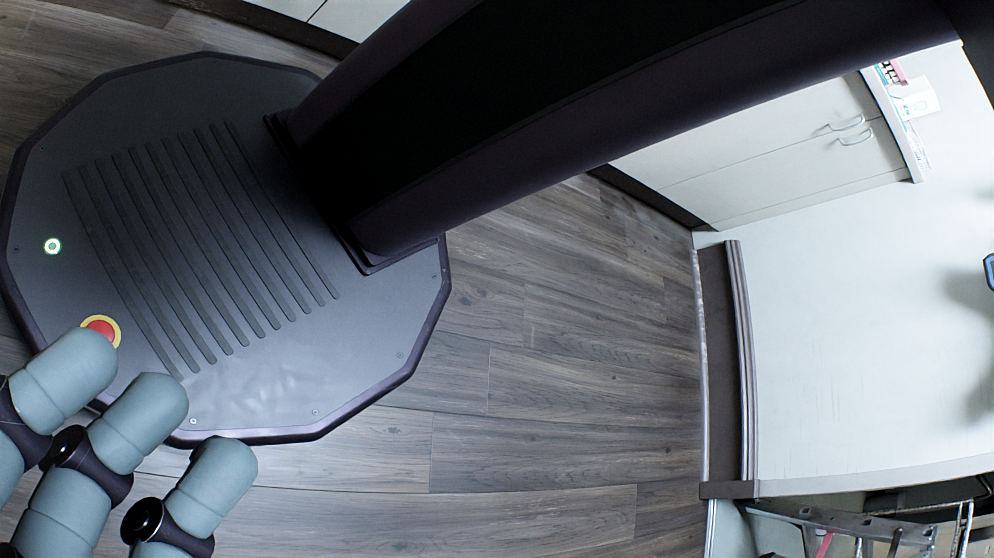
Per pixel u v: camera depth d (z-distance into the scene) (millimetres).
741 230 1703
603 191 1547
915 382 1119
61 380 65
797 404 1388
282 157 632
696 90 337
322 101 560
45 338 401
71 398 66
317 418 577
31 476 501
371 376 637
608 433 1277
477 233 1173
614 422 1302
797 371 1422
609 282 1437
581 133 411
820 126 1099
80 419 585
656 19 319
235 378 529
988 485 1526
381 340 660
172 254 515
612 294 1432
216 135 575
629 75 359
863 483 1128
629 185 1588
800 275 1497
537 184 480
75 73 656
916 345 1146
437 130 491
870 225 1339
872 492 3314
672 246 1731
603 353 1341
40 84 607
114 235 473
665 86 348
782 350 1481
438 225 574
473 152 480
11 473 51
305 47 999
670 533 1351
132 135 503
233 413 516
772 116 1096
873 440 1165
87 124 465
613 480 1247
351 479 837
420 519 893
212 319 530
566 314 1289
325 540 769
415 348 689
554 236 1339
